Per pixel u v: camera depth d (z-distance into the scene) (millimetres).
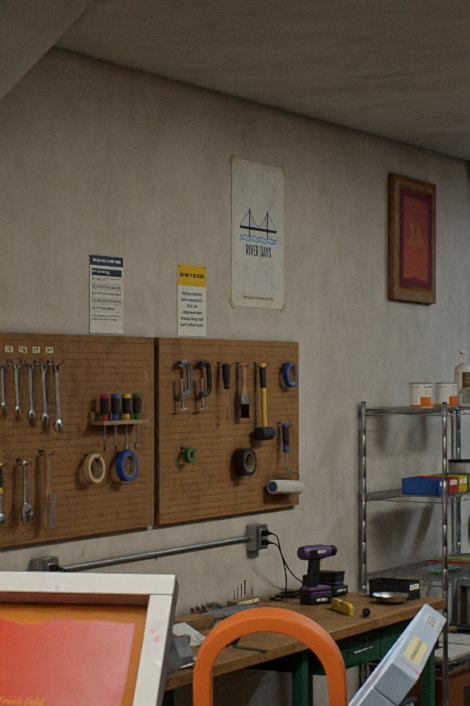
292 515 7642
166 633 2807
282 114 7584
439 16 5600
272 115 7505
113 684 2807
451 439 9191
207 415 6965
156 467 6683
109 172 6417
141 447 6545
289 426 7574
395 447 8580
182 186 6861
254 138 7366
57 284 6129
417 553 8801
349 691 8119
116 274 6448
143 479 6555
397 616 6912
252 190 7345
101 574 2892
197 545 6910
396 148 8611
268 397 7405
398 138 8503
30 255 5994
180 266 6839
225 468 7087
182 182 6861
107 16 5591
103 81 6387
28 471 5933
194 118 6943
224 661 5745
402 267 8578
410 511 8731
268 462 7401
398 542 8603
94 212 6331
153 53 6236
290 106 7476
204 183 7007
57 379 6024
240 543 7242
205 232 7011
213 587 7049
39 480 5987
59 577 2901
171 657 5401
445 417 7991
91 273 6307
